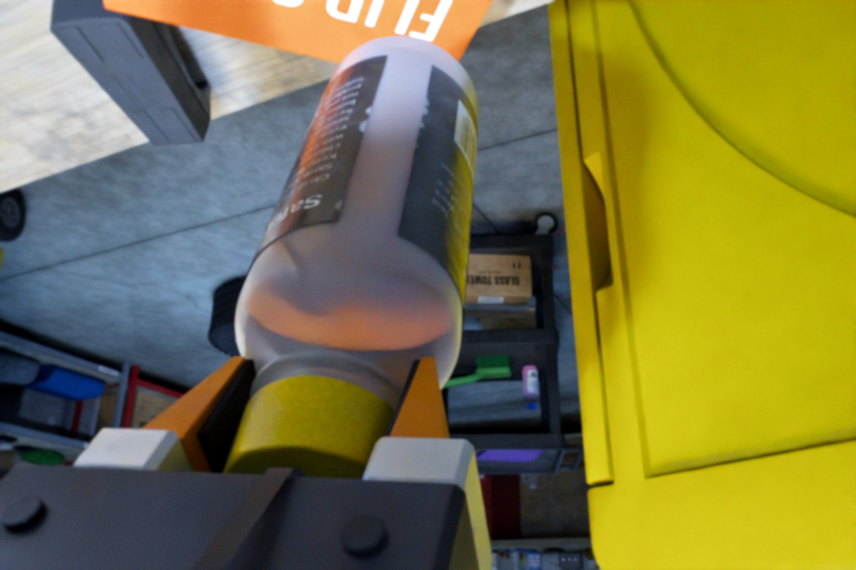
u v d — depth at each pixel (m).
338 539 0.101
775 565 0.790
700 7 1.114
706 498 0.873
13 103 0.708
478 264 2.707
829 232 0.848
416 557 0.097
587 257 1.130
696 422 0.926
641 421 0.985
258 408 0.144
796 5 0.979
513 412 5.343
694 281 0.980
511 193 2.586
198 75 0.668
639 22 1.197
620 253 1.083
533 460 2.644
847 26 0.912
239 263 3.130
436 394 0.143
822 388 0.811
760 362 0.877
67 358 4.022
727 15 1.068
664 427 0.963
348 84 0.225
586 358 1.080
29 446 3.883
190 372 4.556
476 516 0.126
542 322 2.921
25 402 4.259
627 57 1.189
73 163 0.802
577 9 1.297
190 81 0.620
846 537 0.740
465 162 0.215
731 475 0.855
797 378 0.836
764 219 0.919
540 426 5.723
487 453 2.485
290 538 0.103
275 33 0.476
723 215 0.969
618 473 0.984
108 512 0.112
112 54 0.549
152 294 3.447
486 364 2.672
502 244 2.612
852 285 0.812
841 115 0.890
